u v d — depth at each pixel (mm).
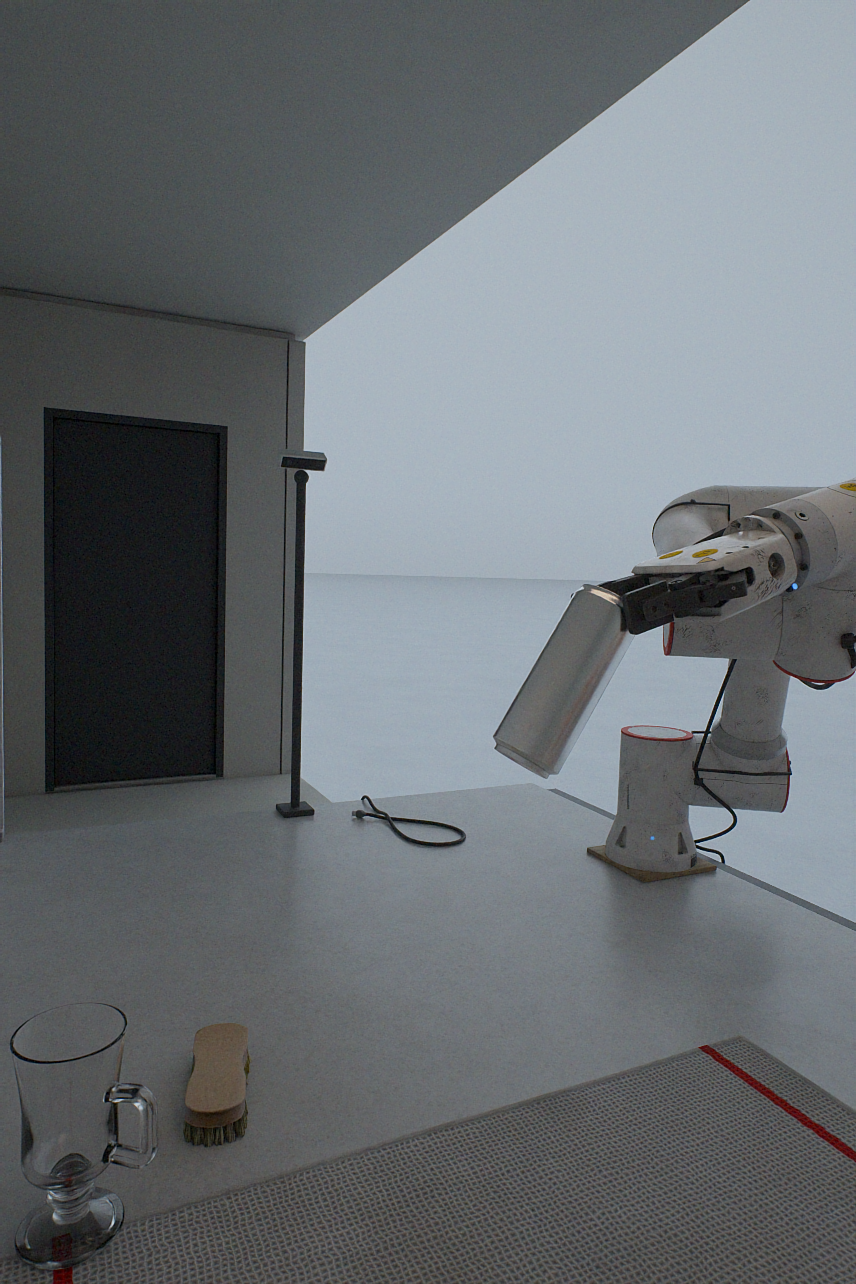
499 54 2253
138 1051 814
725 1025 895
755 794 1309
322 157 2856
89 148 2845
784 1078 799
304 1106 740
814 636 782
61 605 4609
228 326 4892
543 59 2269
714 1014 917
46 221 3479
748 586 657
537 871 1336
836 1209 634
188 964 992
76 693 4681
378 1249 584
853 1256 591
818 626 778
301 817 1580
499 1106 748
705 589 621
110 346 4573
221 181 3061
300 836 1470
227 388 4870
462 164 2874
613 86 2384
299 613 1572
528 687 629
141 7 2107
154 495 4778
